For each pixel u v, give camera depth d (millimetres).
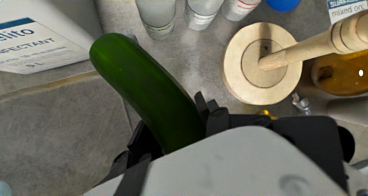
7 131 337
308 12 388
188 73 368
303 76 392
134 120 361
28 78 340
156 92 109
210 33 370
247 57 348
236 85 350
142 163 69
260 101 356
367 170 437
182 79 367
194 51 368
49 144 344
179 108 113
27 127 340
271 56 307
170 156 63
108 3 349
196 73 370
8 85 337
